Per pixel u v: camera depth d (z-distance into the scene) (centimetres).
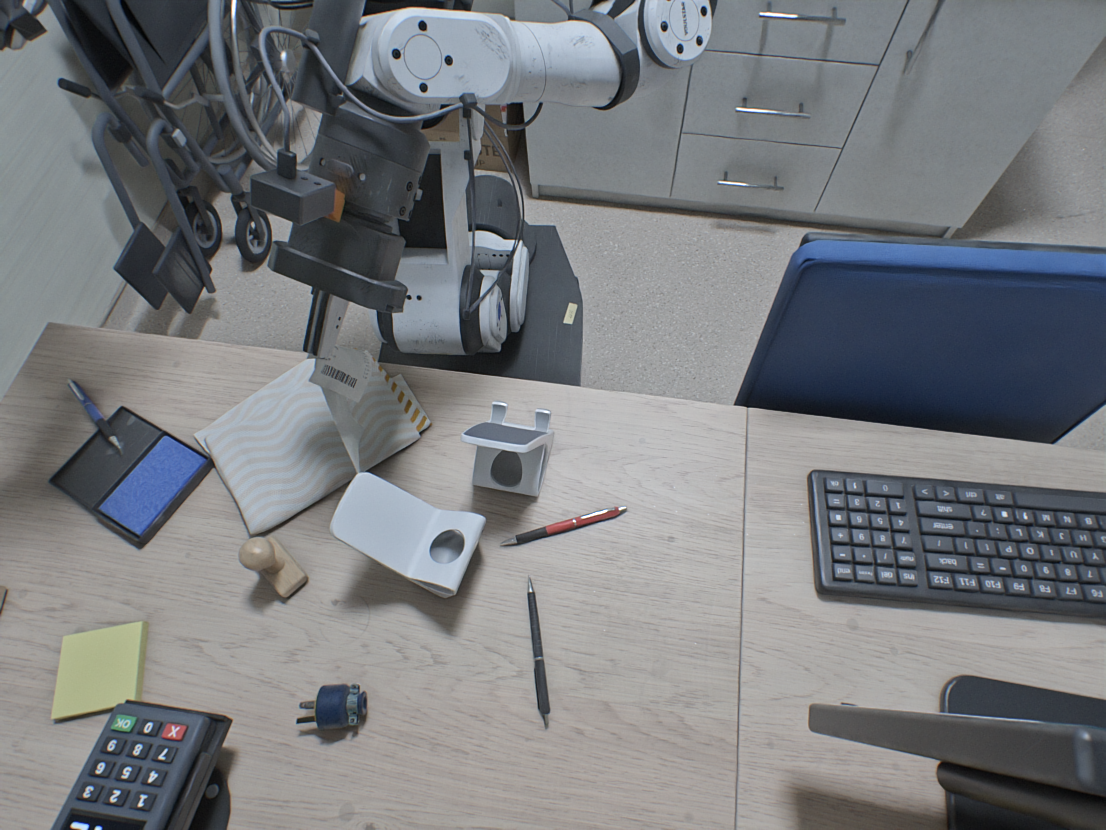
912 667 64.5
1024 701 62.0
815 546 68.5
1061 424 80.8
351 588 68.1
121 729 53.7
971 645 65.4
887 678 64.0
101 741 53.5
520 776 60.4
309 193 46.0
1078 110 206.7
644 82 63.8
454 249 93.7
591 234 184.7
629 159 171.2
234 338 169.5
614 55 60.6
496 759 61.0
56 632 66.2
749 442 75.3
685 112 156.3
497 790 59.9
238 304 174.3
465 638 65.8
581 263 180.1
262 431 75.3
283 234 185.0
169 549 69.9
